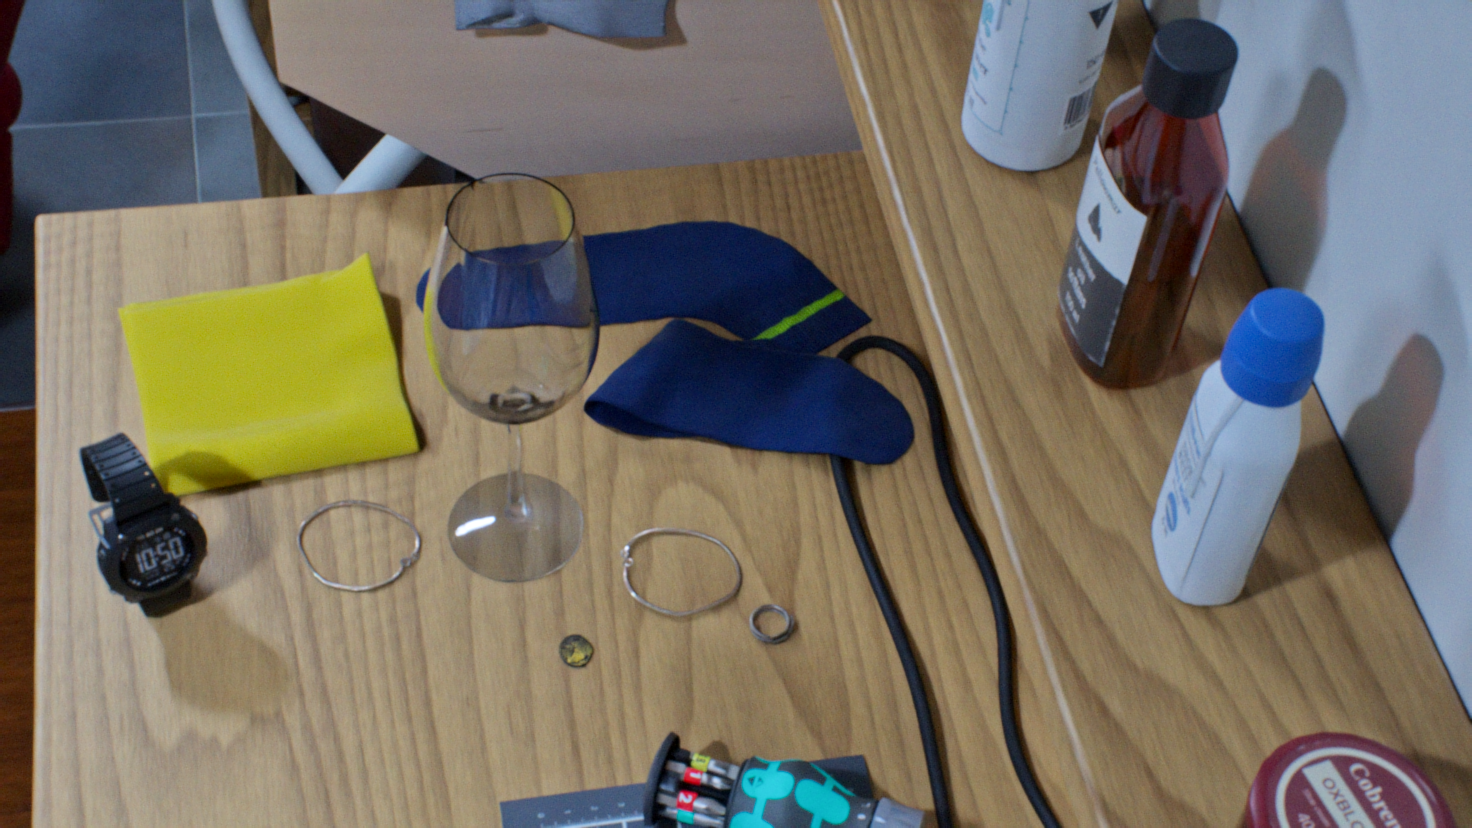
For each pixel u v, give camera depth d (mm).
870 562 1183
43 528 1168
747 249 1326
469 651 1139
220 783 1083
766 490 1217
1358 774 688
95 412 1218
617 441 1231
